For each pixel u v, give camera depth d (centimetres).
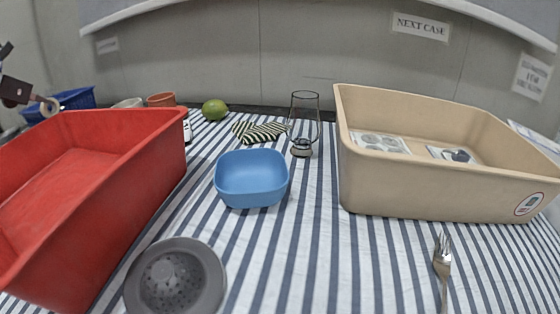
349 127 45.0
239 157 31.4
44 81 77.7
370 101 41.1
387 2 37.6
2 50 18.9
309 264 19.4
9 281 5.5
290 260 20.0
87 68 70.3
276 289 17.2
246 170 32.0
